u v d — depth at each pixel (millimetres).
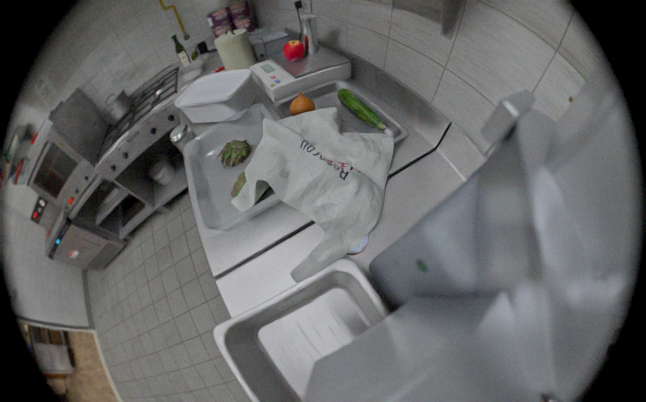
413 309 156
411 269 171
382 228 403
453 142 415
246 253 397
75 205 663
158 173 1212
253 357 275
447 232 118
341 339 319
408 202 423
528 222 62
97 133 716
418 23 290
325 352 310
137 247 1353
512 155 85
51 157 417
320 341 320
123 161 786
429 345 82
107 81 637
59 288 634
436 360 64
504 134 97
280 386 266
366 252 386
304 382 284
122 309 1092
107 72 585
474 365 56
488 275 92
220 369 960
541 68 120
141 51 689
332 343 317
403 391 58
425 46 328
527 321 51
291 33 748
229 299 358
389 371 81
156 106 808
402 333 122
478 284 101
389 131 505
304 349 314
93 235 885
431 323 106
